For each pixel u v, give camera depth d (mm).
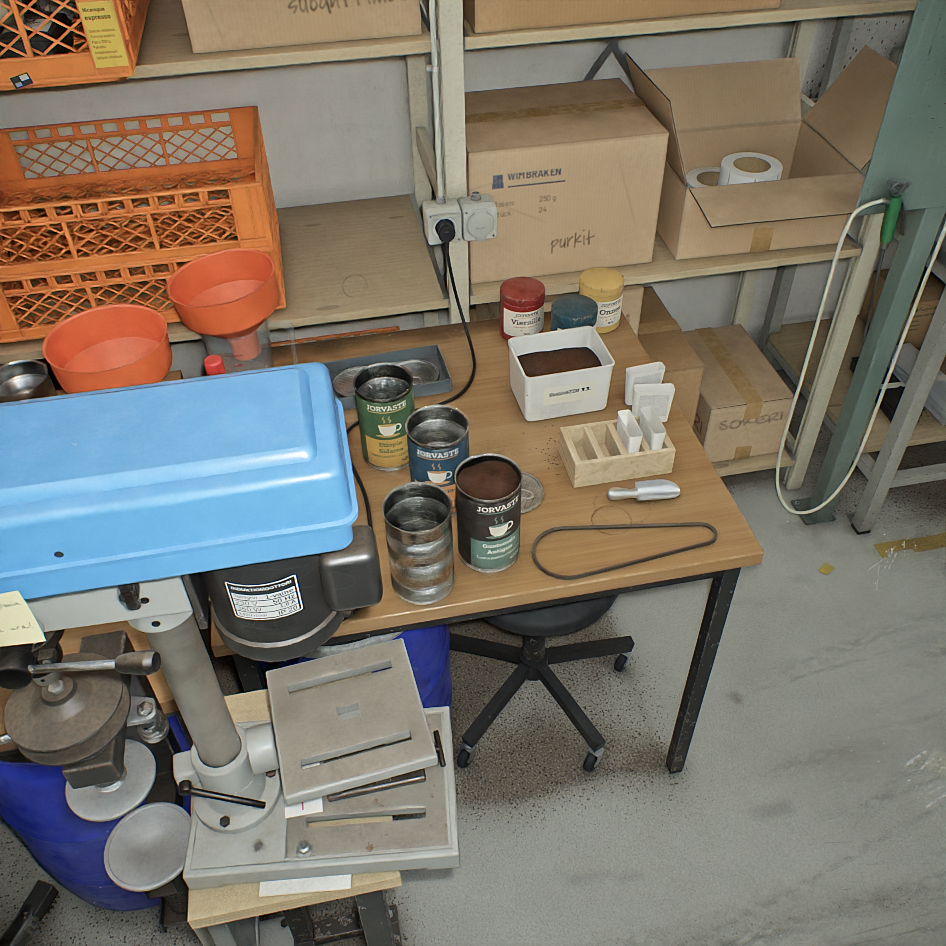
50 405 714
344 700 1044
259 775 1053
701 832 1863
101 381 1398
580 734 2033
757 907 1752
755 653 2185
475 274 1961
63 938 1734
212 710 927
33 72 1410
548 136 1821
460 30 1566
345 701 1043
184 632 839
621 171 1863
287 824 1047
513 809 1907
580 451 1616
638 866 1814
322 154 2222
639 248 1999
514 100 1964
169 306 1909
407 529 1398
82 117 2054
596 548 1455
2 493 643
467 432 1432
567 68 2198
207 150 2034
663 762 1979
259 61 1536
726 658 2176
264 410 705
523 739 2027
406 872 1814
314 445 682
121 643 1047
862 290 2143
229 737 974
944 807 1892
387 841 1030
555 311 1770
